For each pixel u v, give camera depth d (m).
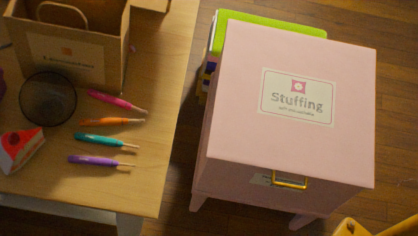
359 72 1.572
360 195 2.090
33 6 1.130
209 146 1.395
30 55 1.119
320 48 1.586
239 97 1.471
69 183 1.132
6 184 1.110
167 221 1.922
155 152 1.192
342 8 2.470
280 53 1.555
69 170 1.143
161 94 1.256
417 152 2.213
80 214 1.644
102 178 1.148
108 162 1.149
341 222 2.006
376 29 2.451
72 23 1.171
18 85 1.206
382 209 2.080
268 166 1.399
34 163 1.137
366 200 2.085
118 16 1.128
